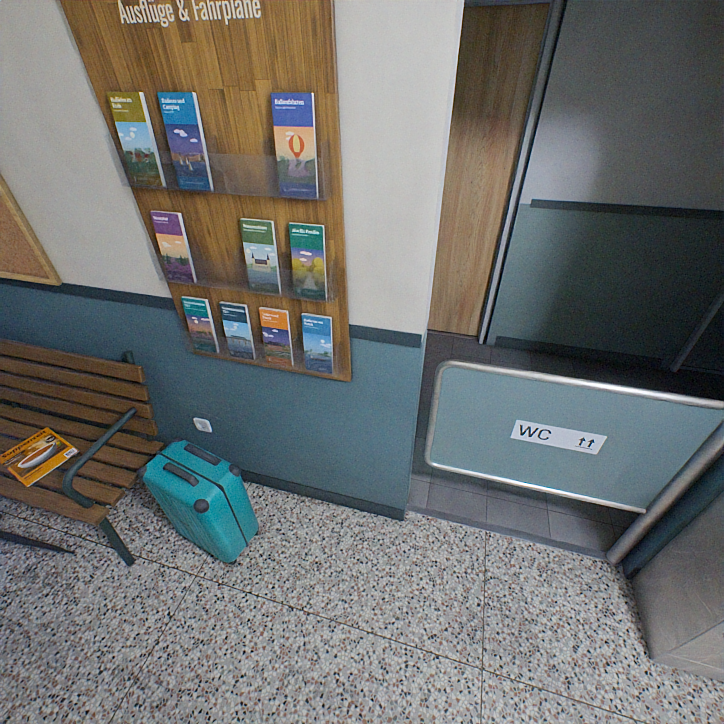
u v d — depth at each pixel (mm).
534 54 1972
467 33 1993
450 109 878
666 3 1685
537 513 1884
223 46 816
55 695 1354
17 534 1825
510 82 2067
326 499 1929
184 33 821
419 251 997
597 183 2163
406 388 1312
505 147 2255
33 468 1586
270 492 1991
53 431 1749
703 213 2109
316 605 1572
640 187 2120
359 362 1297
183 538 1801
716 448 1176
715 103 1836
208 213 1079
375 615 1541
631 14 1733
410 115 815
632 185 2124
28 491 1506
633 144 2014
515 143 2230
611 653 1435
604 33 1793
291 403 1536
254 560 1718
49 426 1779
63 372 1614
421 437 2275
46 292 1527
